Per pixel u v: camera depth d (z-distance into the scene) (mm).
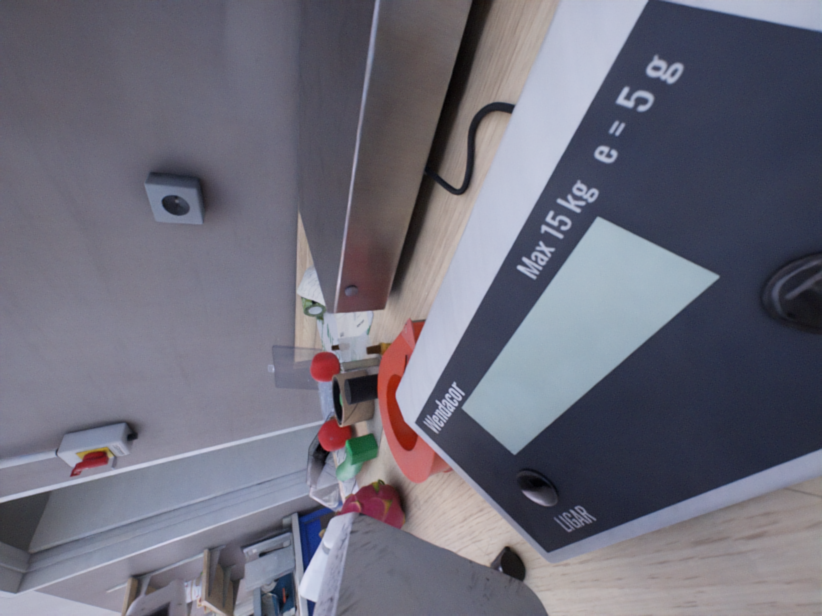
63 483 994
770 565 102
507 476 141
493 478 148
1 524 1671
